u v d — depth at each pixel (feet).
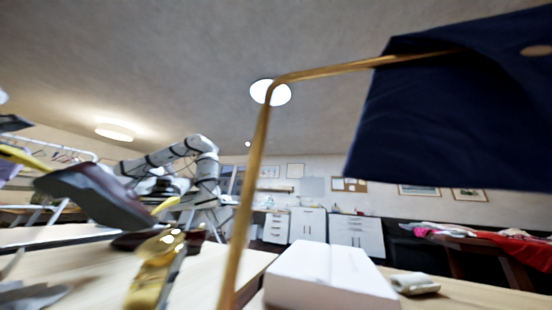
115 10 3.612
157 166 2.828
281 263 0.971
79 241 1.920
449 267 6.334
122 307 0.675
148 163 2.714
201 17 3.616
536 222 7.639
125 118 9.001
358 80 5.039
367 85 5.213
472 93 0.501
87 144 12.933
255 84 5.377
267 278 0.837
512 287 3.798
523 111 0.438
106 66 5.287
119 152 14.854
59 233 1.979
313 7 3.271
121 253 1.540
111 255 1.475
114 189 1.188
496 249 3.972
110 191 1.156
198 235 1.722
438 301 0.933
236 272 0.439
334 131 8.572
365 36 3.741
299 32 3.768
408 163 0.438
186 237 1.681
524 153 0.386
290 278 0.810
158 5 3.450
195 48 4.388
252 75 5.177
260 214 11.704
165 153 2.746
